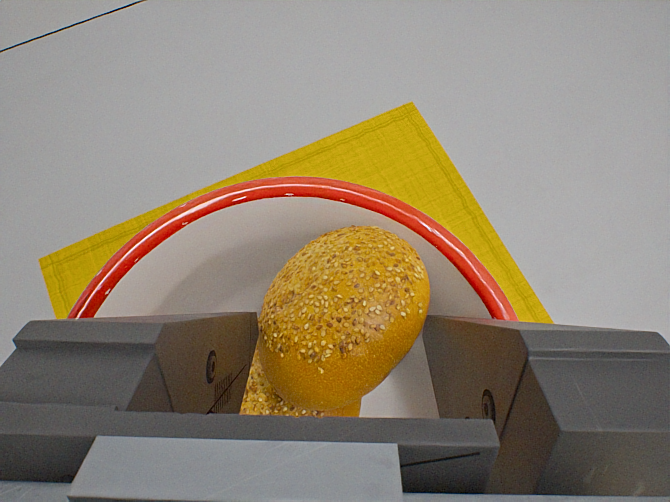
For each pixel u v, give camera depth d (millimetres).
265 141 370
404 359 288
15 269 333
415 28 410
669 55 403
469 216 349
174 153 366
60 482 65
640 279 335
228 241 200
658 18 417
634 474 69
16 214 348
